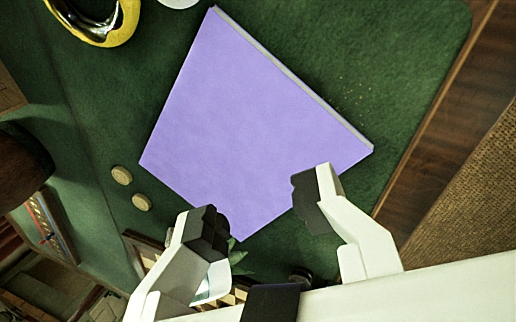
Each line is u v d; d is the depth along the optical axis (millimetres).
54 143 447
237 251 435
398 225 289
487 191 990
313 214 95
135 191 442
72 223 622
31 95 394
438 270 56
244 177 316
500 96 192
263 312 65
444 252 1218
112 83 321
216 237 115
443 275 54
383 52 202
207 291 350
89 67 319
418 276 56
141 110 329
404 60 200
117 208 499
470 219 1079
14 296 1384
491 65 184
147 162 367
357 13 194
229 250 400
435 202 258
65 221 631
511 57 177
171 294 105
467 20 175
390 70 207
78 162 455
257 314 65
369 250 71
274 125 261
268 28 222
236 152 298
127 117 346
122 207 490
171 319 79
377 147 247
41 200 562
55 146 452
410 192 261
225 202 356
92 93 344
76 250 719
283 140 267
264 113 257
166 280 103
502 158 908
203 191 360
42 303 1404
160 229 486
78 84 343
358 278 68
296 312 61
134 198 440
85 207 547
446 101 206
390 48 199
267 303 66
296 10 207
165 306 95
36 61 347
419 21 184
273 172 296
